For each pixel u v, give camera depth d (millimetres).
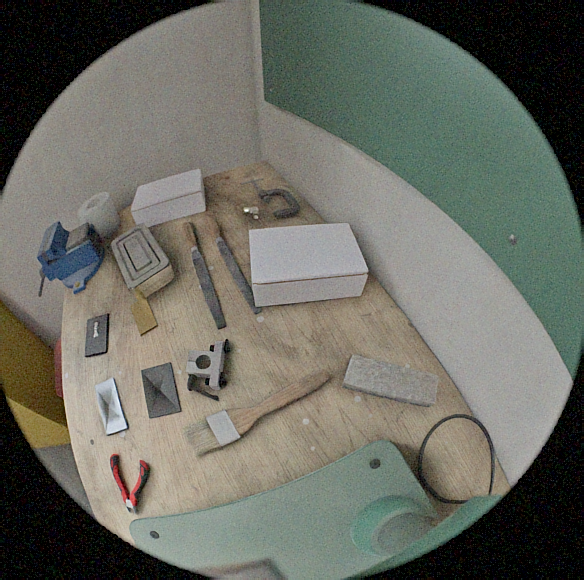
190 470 319
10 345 632
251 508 258
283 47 379
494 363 292
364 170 430
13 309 709
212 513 249
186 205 638
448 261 336
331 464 299
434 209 324
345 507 254
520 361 242
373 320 470
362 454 301
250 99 687
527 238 176
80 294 521
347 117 353
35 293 752
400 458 290
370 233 495
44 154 457
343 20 218
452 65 149
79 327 467
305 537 228
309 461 332
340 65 293
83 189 633
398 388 368
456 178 235
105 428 340
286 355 436
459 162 221
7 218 485
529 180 148
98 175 633
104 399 373
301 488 276
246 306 495
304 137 560
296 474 320
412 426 351
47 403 759
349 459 298
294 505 261
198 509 278
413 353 427
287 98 479
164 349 443
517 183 163
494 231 215
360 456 299
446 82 172
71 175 572
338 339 451
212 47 492
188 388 386
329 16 230
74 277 529
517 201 172
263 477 318
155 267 494
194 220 651
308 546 218
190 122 667
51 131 421
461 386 374
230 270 536
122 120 548
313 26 273
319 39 287
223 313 487
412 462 315
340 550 210
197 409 381
